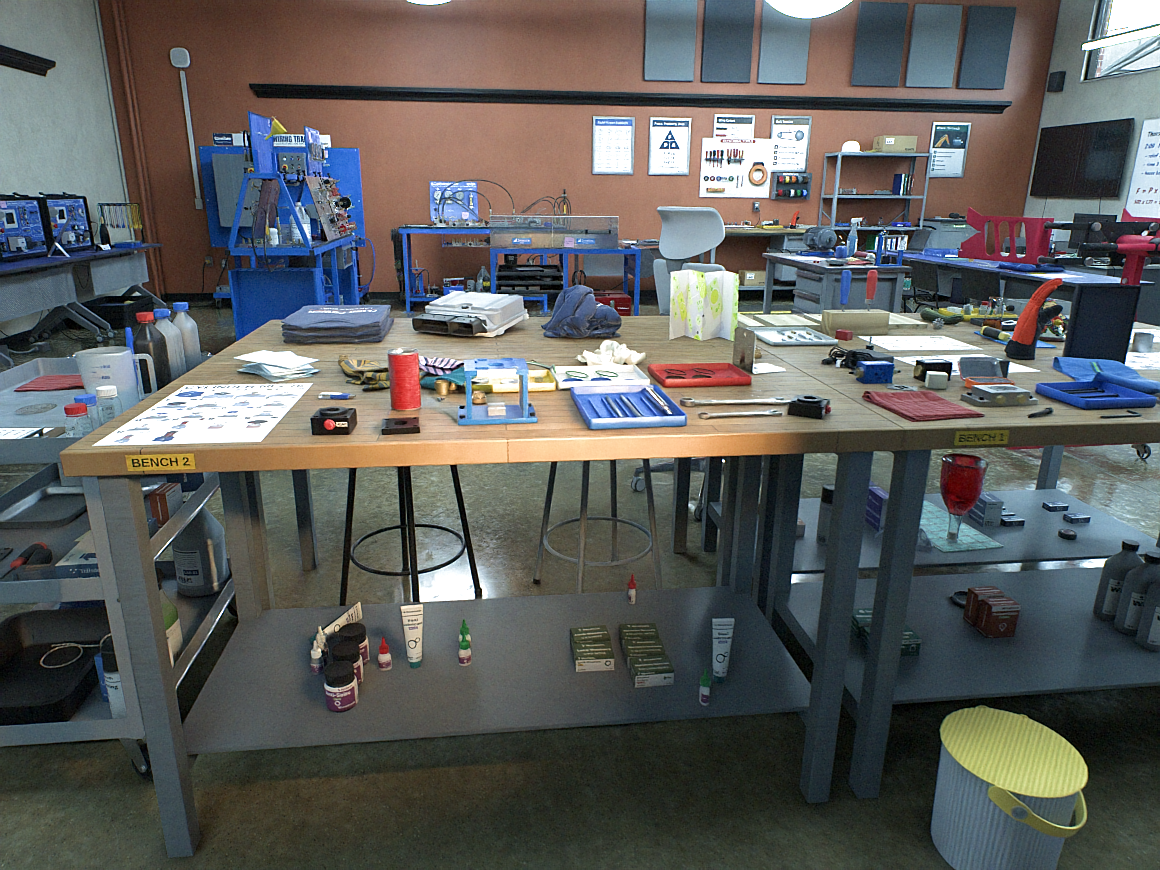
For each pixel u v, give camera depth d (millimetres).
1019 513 2828
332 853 1615
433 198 8871
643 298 10009
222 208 8527
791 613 2145
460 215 8920
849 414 1556
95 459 1305
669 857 1612
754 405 1616
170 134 8834
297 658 1918
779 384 1794
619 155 9468
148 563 1432
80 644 2093
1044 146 9756
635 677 1808
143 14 8457
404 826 1685
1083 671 1893
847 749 1930
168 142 8856
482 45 8938
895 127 9763
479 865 1589
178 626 2009
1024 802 1462
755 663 1914
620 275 9911
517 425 1465
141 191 8858
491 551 2970
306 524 2763
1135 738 1978
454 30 8859
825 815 1725
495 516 3289
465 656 1884
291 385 1745
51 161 7322
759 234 9371
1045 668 1904
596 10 8969
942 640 2020
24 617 2075
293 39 8696
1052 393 1685
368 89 8857
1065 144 9407
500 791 1785
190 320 2187
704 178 9637
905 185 9702
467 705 1749
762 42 9236
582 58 9103
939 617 2129
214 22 8558
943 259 7042
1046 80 9810
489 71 9028
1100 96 8975
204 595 2346
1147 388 1718
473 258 9634
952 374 1906
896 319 2630
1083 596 2247
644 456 1420
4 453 1529
